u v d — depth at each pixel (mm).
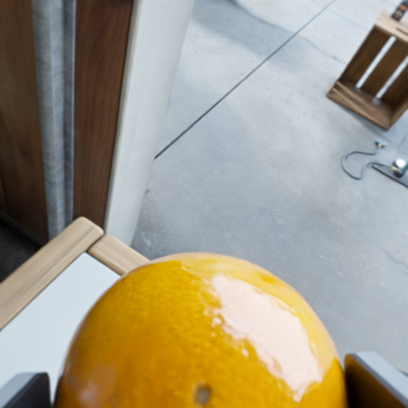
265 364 73
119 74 518
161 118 746
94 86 557
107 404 72
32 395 85
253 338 76
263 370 73
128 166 708
